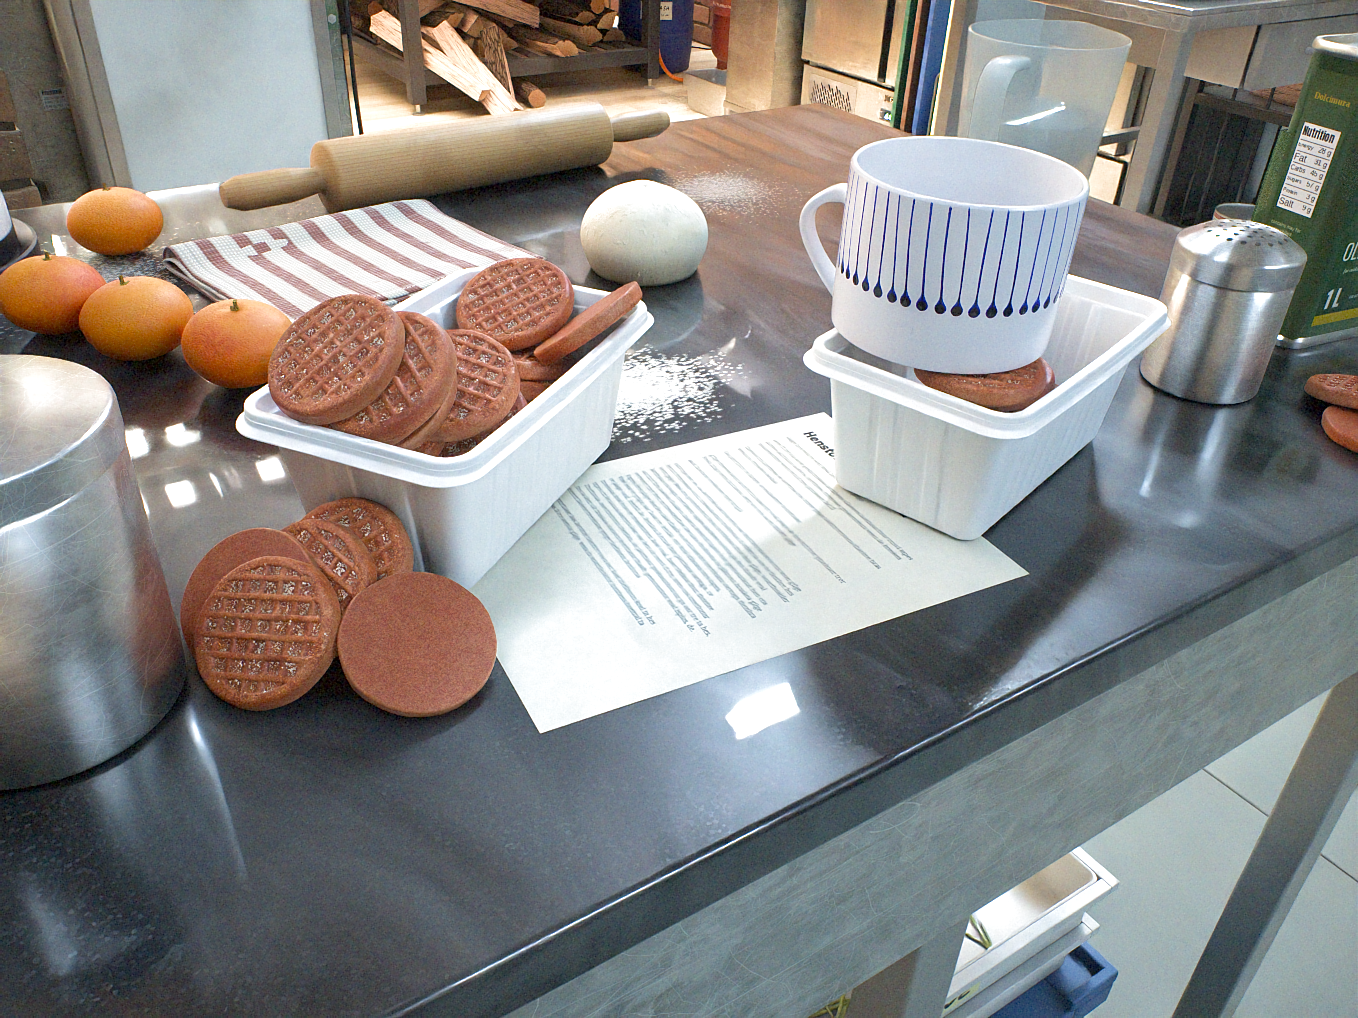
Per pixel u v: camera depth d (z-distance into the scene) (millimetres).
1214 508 555
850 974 524
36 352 657
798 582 492
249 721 409
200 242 765
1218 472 585
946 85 2485
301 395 437
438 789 385
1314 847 927
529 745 404
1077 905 1042
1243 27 2147
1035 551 518
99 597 364
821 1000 521
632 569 496
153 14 1756
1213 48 2208
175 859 357
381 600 424
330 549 438
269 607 419
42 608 348
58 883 348
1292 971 1327
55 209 866
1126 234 900
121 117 1801
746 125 1148
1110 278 816
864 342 507
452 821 374
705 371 665
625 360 674
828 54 3987
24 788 379
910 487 523
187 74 1823
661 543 513
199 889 348
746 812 381
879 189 471
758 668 443
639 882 356
